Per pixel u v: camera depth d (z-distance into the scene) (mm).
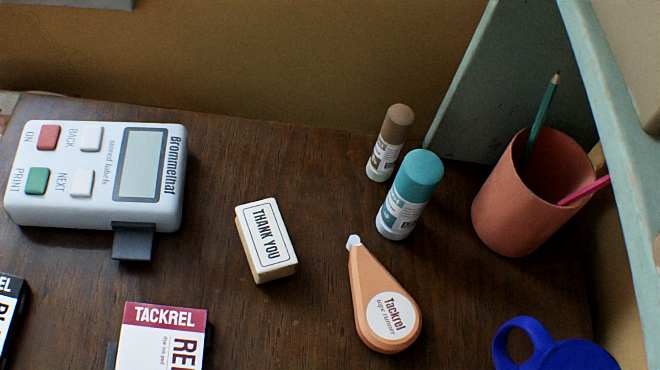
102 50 830
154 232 461
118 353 384
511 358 432
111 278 431
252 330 431
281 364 420
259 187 502
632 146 225
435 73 854
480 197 500
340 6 751
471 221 521
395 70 853
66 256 433
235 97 921
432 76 860
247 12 765
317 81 882
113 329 409
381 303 441
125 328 395
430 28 777
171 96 923
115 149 451
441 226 512
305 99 920
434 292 475
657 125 225
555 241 525
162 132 468
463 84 462
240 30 795
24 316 399
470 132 516
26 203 411
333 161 531
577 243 528
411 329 433
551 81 417
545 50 422
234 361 415
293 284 458
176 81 891
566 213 430
